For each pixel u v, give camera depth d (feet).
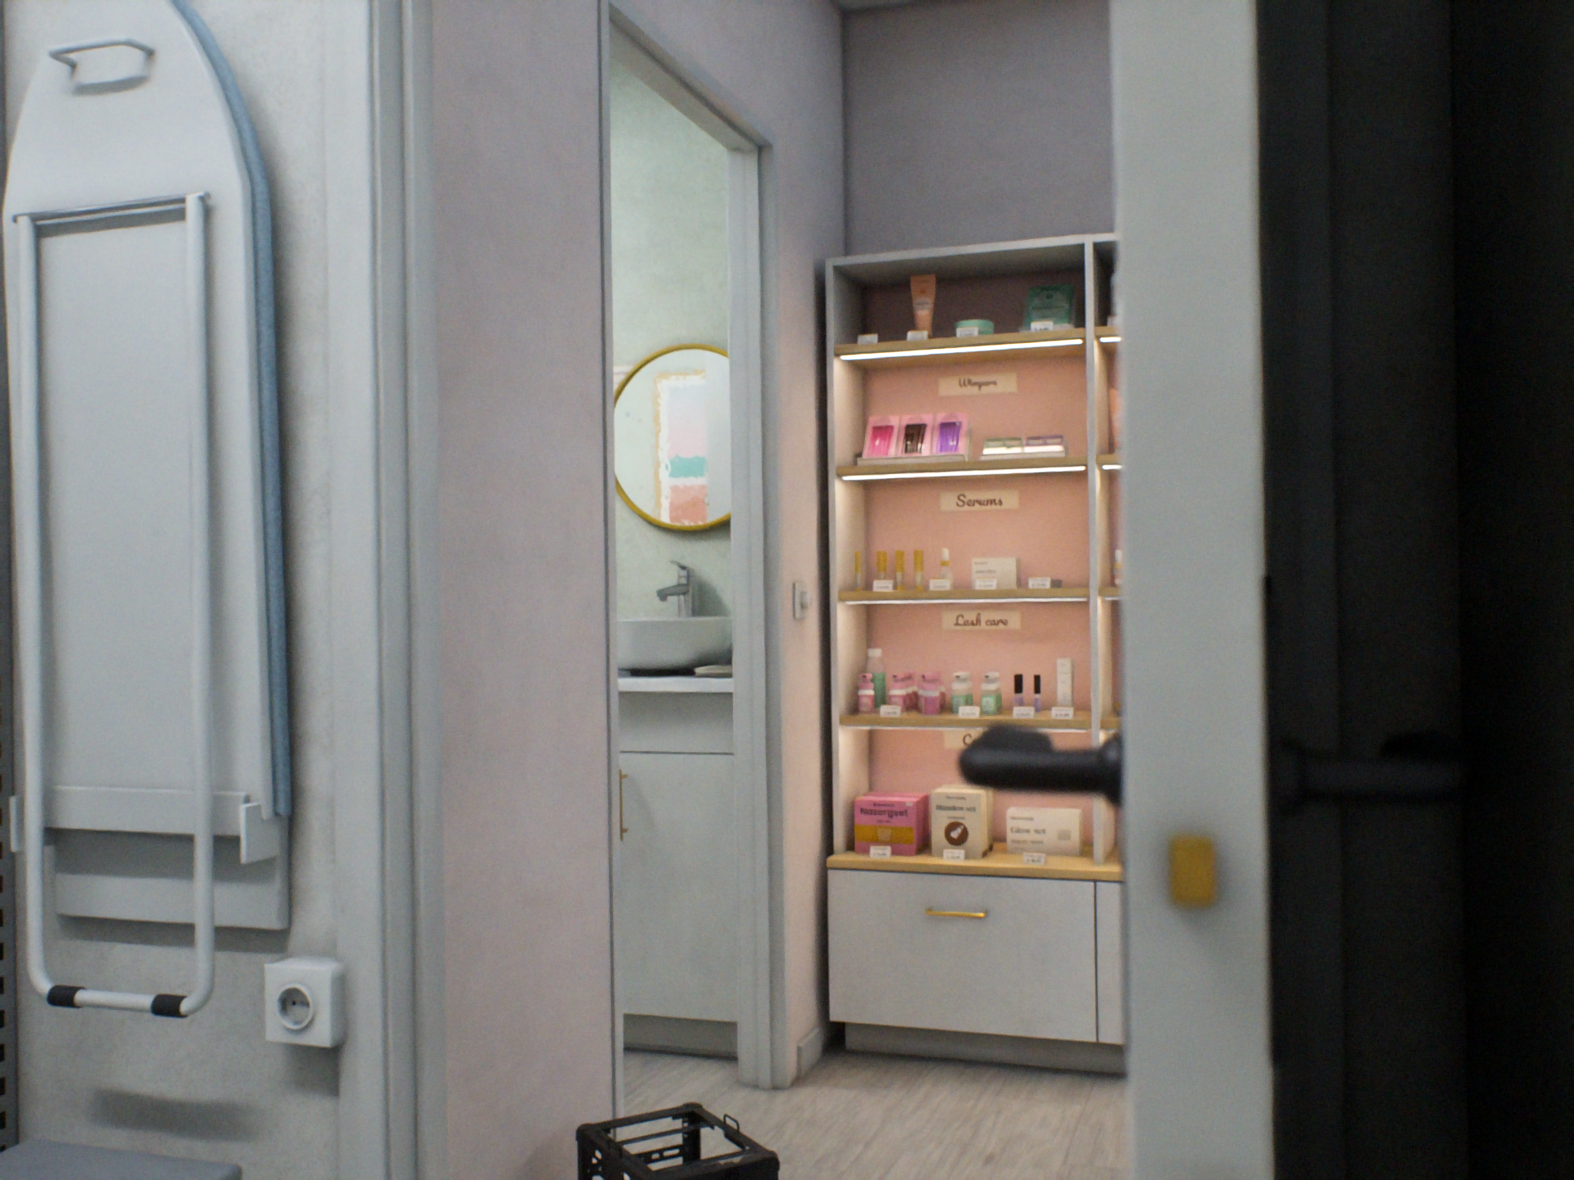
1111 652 11.742
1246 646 1.408
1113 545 11.775
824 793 11.728
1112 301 11.180
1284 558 4.053
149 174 5.027
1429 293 3.970
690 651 11.648
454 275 6.584
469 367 6.695
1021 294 12.007
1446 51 3.956
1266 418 4.104
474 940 6.664
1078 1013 10.804
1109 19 11.814
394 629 5.065
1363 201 4.023
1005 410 12.050
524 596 7.148
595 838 7.842
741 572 10.794
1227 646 1.414
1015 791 1.664
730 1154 6.871
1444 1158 3.962
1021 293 12.007
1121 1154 9.349
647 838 11.463
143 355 5.063
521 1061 7.055
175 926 5.299
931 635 12.251
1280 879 1.528
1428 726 3.973
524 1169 7.067
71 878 5.363
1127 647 1.442
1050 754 1.651
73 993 5.056
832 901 11.405
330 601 5.087
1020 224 12.045
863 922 11.326
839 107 12.409
